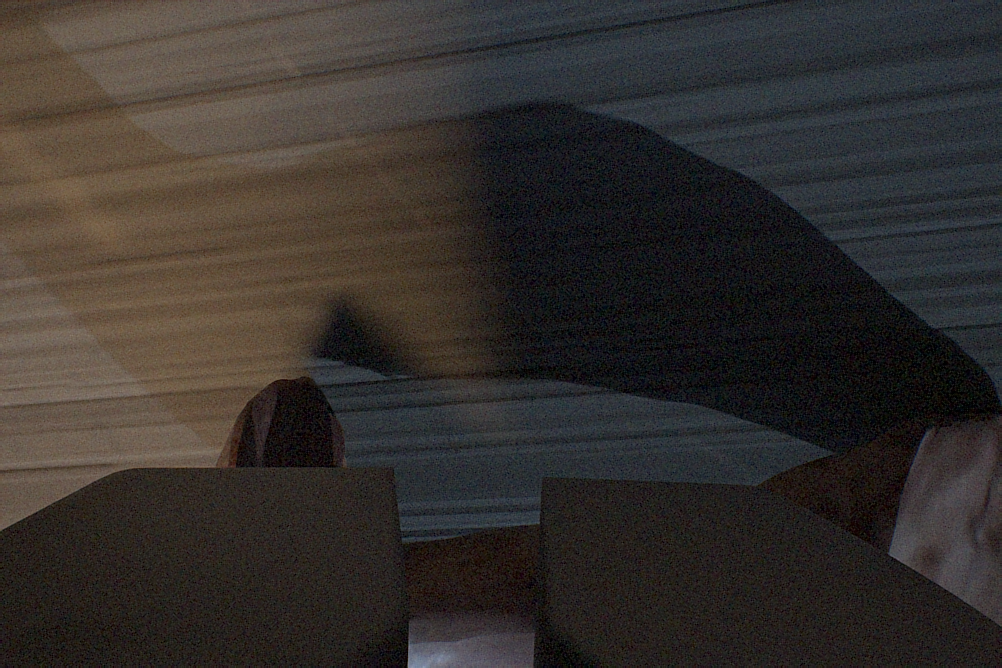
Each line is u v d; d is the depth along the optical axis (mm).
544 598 131
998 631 125
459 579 189
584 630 123
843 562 134
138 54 194
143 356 214
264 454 190
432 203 191
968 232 172
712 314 186
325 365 205
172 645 119
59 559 130
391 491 142
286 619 123
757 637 122
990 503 177
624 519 139
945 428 174
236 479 144
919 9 164
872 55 167
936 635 124
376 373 203
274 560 131
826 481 175
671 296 186
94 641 119
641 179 181
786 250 179
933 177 171
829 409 186
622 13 173
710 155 177
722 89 174
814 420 187
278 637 120
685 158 178
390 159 190
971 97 166
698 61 173
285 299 203
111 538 134
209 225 202
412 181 190
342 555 132
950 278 175
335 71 187
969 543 175
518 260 190
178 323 210
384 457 209
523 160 185
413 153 188
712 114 175
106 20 193
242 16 188
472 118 184
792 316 183
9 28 198
